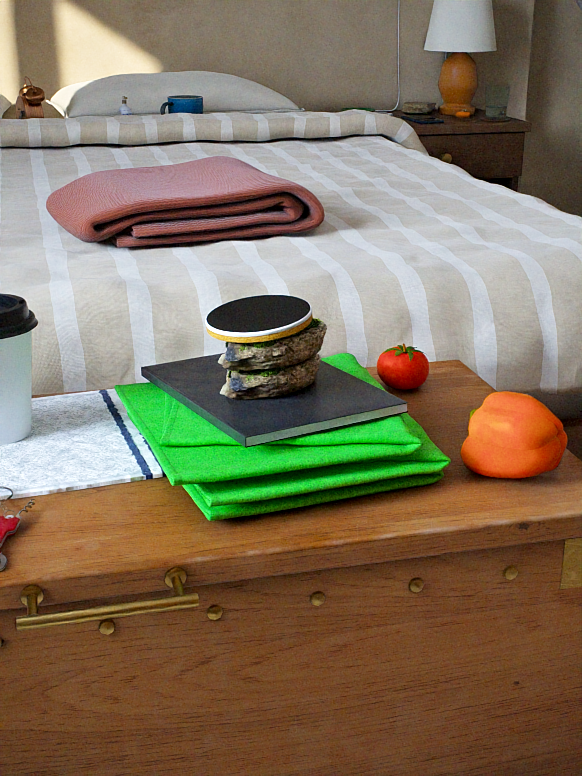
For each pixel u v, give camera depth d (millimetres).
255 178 1542
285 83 3264
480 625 952
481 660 966
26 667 854
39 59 3070
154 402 1043
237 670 905
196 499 915
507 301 1351
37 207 1750
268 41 3209
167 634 876
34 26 3037
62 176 2056
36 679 860
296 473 928
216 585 871
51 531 887
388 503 935
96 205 1476
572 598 967
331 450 931
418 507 928
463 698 976
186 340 1251
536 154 3674
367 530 889
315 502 921
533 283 1367
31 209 1721
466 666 964
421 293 1325
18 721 870
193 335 1253
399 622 929
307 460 906
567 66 3592
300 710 936
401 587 917
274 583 884
